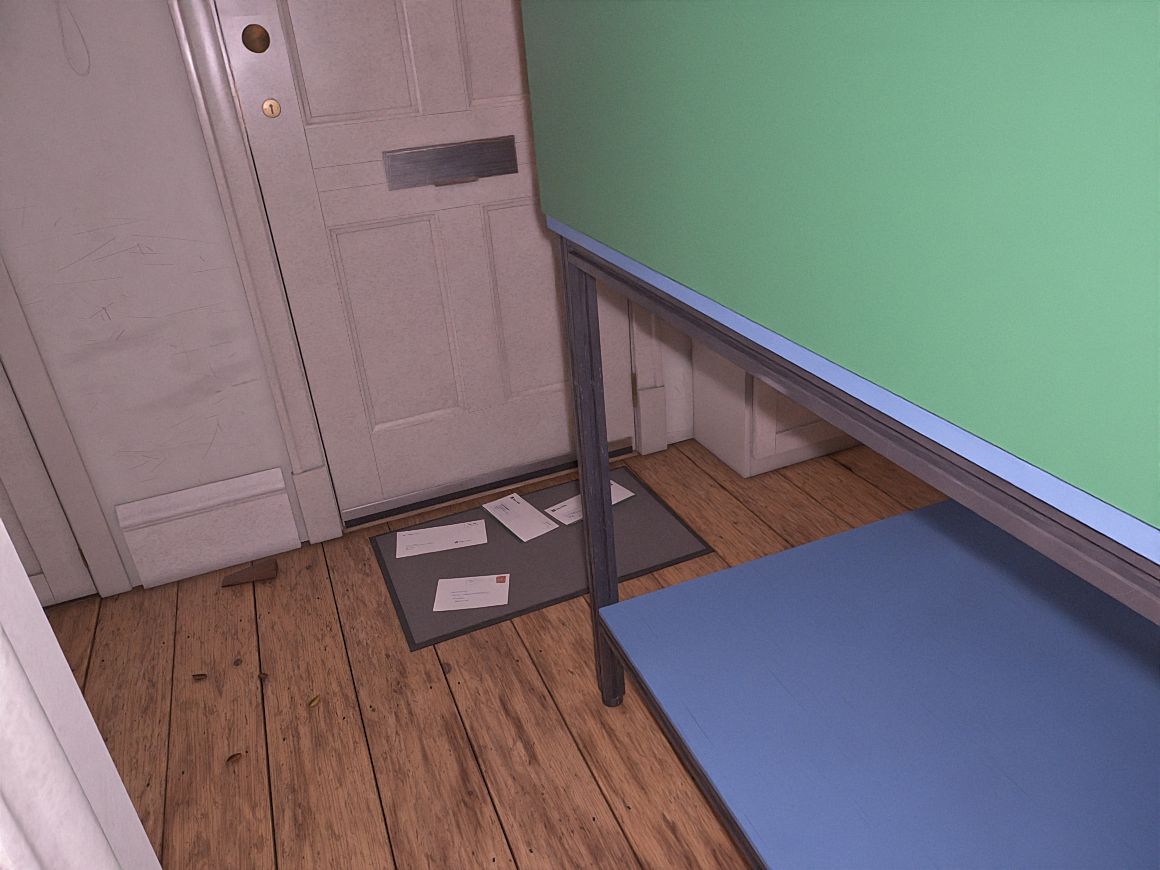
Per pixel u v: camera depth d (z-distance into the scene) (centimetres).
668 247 80.2
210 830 133.9
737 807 103.5
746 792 105.4
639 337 223.3
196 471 192.4
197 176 169.3
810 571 145.3
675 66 70.9
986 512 51.0
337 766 143.8
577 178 98.8
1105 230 37.8
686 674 124.9
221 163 168.4
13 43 149.9
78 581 191.9
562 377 221.4
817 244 58.0
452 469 218.0
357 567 197.5
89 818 40.3
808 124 56.0
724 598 140.4
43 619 47.2
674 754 140.7
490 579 188.0
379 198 184.6
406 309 197.9
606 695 149.4
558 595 181.1
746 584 143.4
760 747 111.6
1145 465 38.6
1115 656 121.8
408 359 202.9
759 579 144.3
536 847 126.7
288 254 181.8
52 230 163.3
